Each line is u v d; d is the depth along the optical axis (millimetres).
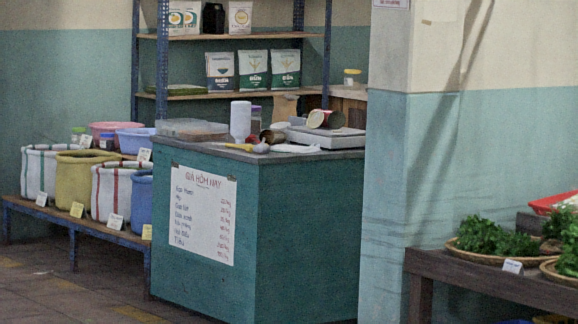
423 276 4659
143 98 8053
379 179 4822
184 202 6215
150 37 7803
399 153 4733
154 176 6390
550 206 4682
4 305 6380
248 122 6059
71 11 7743
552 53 5035
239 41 8312
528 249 4591
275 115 6581
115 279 6919
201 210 6117
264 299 5890
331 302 6069
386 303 4845
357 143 6040
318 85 8626
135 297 6577
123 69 7960
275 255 5882
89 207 7111
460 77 4778
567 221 4624
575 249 4384
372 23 4787
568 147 5148
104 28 7860
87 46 7825
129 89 7999
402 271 4784
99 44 7860
